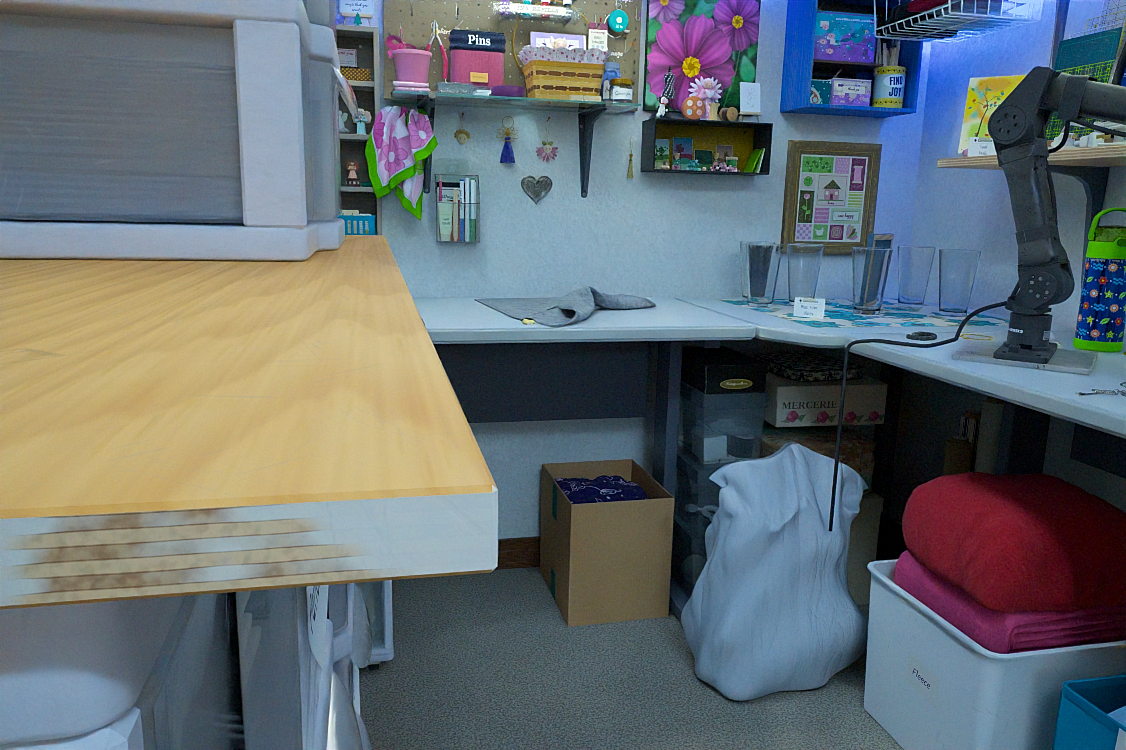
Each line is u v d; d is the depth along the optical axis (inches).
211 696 15.74
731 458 79.25
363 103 76.46
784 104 84.73
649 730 61.96
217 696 16.93
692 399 90.03
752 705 65.39
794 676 65.33
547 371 82.67
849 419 78.63
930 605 59.02
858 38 80.92
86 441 7.12
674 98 82.33
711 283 87.86
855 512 66.89
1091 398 43.29
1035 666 51.62
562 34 77.38
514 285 83.20
